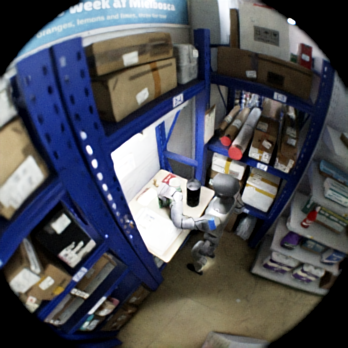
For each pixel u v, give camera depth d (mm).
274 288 1410
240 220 2041
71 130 395
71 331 556
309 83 655
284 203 1215
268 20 652
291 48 2423
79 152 450
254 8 635
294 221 1033
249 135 1256
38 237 381
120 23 700
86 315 660
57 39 477
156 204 1337
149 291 1576
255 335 1041
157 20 892
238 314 1286
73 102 376
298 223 1015
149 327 1266
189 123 1946
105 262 762
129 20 731
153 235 1138
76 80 323
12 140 256
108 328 978
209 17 1043
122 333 1192
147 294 1514
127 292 1072
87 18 524
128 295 1045
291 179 1056
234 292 1484
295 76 689
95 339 1083
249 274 1604
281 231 1364
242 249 1839
